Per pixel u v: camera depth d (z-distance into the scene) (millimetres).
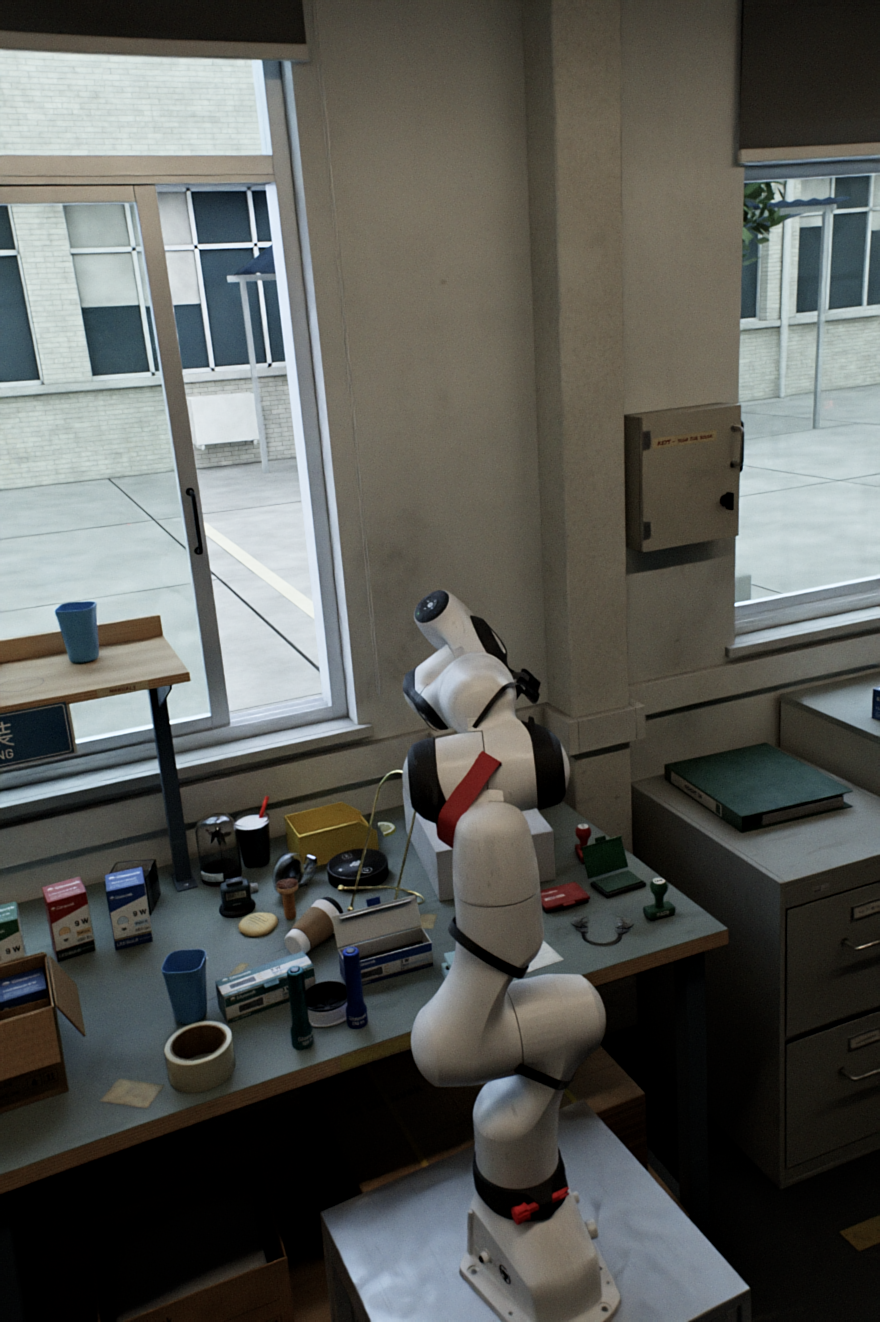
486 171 2240
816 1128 2434
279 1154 2346
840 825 2443
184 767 2268
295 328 2229
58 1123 1600
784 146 2473
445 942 1953
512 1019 1406
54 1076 1647
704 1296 1464
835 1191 2428
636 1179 1647
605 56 2155
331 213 2140
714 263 2495
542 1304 1416
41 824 2179
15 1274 1608
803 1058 2368
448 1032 1389
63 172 2007
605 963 1864
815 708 2750
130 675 1896
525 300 2338
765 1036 2375
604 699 2520
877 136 2560
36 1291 2112
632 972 1879
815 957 2312
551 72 2127
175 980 1755
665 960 1902
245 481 13373
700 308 2509
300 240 2184
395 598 2385
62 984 1715
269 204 2211
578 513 2375
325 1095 2182
